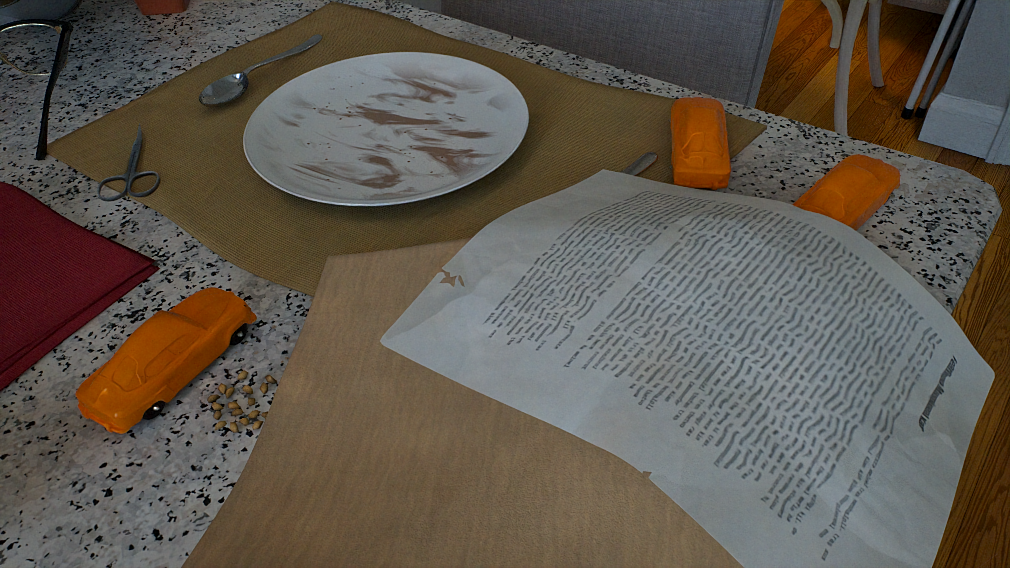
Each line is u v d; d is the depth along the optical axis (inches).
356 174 21.89
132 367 15.98
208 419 16.39
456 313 17.05
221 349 17.36
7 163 23.46
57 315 18.48
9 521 14.86
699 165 20.61
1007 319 67.04
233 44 28.49
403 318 17.37
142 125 24.50
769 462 14.06
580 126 23.66
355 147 22.87
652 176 21.69
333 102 24.55
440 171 21.77
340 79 25.15
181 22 29.91
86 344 18.05
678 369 14.96
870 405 15.43
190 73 26.78
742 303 16.07
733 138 22.87
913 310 17.35
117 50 28.43
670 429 14.01
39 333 18.06
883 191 19.81
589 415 14.23
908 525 14.24
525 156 22.66
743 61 35.08
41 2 24.38
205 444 15.94
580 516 12.98
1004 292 69.33
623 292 16.29
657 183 20.80
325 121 23.92
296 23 29.26
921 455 15.45
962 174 21.45
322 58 27.35
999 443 58.29
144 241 20.64
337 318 17.85
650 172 21.83
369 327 17.46
